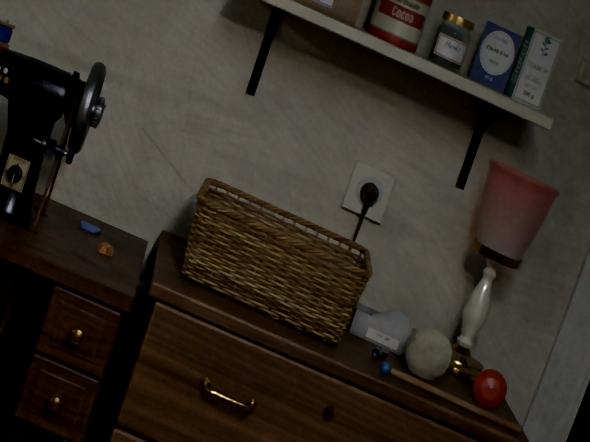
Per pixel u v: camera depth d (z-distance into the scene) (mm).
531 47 2636
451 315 2870
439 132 2812
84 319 2462
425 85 2799
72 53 2851
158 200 2884
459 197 2829
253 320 2483
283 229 2736
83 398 2489
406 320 2680
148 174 2877
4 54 2595
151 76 2845
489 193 2682
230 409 2488
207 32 2821
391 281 2869
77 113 2551
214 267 2539
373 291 2876
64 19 2841
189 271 2555
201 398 2489
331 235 2725
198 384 2485
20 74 2584
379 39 2588
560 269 2834
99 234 2767
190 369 2482
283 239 2504
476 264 2848
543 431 2878
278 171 2853
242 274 2536
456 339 2877
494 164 2673
